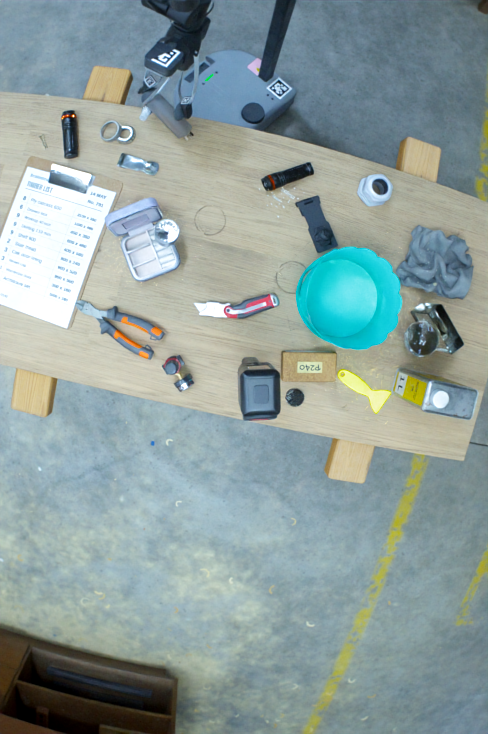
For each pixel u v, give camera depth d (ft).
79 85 5.282
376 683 6.494
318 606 6.230
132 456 5.836
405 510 6.133
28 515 5.849
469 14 5.408
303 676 6.380
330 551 6.134
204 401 3.452
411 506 6.132
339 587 6.212
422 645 6.451
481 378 3.560
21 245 3.237
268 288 3.390
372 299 3.427
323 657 6.353
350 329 3.446
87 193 3.226
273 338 3.431
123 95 3.277
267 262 3.370
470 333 3.513
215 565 6.063
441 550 6.250
